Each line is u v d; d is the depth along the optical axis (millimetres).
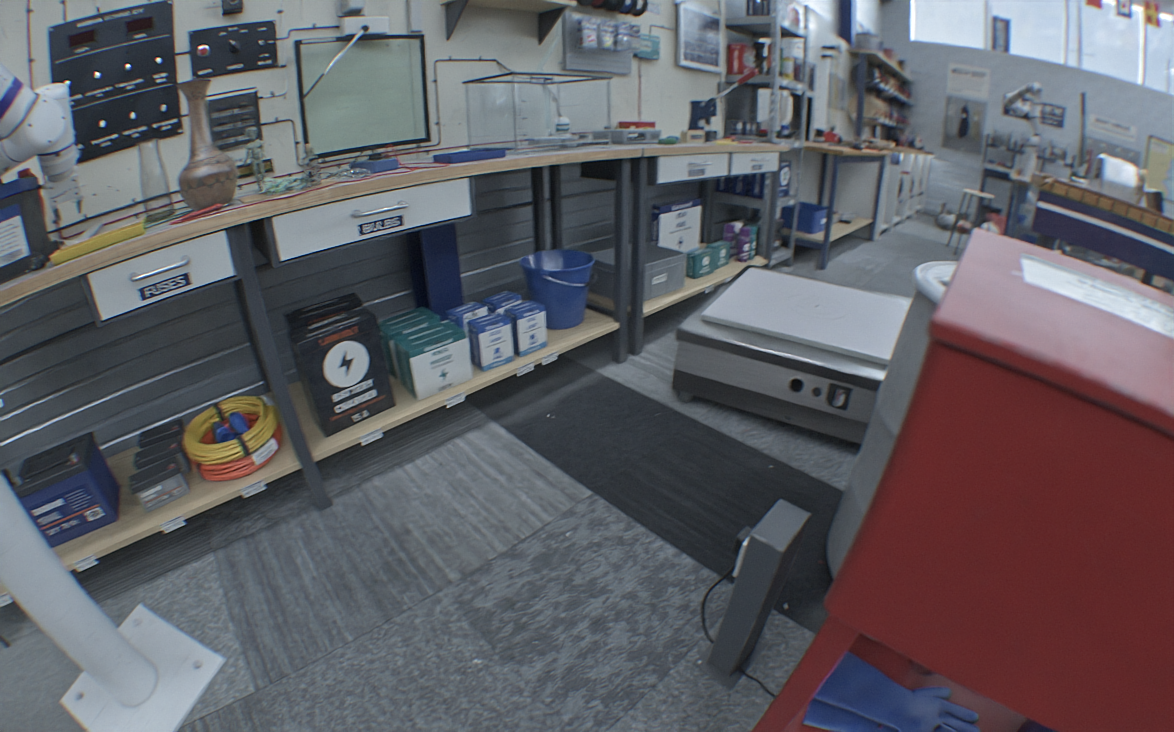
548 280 1765
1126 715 148
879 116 4297
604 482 1377
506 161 1284
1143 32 2483
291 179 1078
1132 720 142
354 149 1327
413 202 1147
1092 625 182
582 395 1800
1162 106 2667
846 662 614
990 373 225
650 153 1675
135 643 739
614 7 1730
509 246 2308
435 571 1085
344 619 937
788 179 2933
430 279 1894
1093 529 183
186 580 956
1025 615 225
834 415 1406
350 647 874
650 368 1970
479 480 1389
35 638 638
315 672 805
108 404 1229
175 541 1067
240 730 646
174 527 938
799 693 437
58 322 1035
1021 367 206
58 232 808
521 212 2288
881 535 310
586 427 1621
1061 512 200
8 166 495
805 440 1506
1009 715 452
